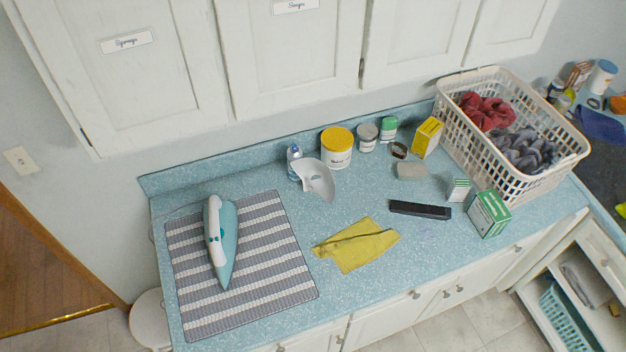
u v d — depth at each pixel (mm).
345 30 704
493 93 1560
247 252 1140
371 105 1383
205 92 693
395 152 1372
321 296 1059
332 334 1264
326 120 1355
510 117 1337
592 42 1607
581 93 1680
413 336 1833
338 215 1232
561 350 1631
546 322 1726
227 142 1254
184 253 1133
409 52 814
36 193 1086
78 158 1060
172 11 556
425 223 1215
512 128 1473
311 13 652
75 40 528
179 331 985
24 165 987
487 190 1164
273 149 1317
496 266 1487
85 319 1838
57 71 544
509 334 1824
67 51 528
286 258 1130
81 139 680
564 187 1312
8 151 930
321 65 751
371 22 712
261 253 1139
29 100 860
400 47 791
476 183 1293
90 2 492
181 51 619
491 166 1181
